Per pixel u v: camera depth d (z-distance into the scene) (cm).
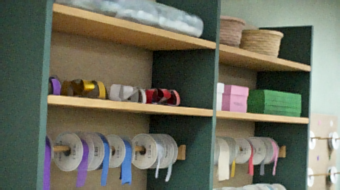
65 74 185.3
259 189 244.5
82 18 157.4
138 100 202.2
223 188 230.5
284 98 249.1
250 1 273.5
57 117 183.0
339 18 353.4
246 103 241.0
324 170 334.9
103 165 175.1
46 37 147.3
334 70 348.4
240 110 231.0
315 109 328.9
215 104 205.4
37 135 146.3
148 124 216.6
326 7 338.7
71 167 169.5
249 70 270.7
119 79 204.3
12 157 150.2
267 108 238.8
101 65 197.5
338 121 354.1
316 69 329.2
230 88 225.5
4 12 154.5
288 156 266.0
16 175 149.2
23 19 150.9
